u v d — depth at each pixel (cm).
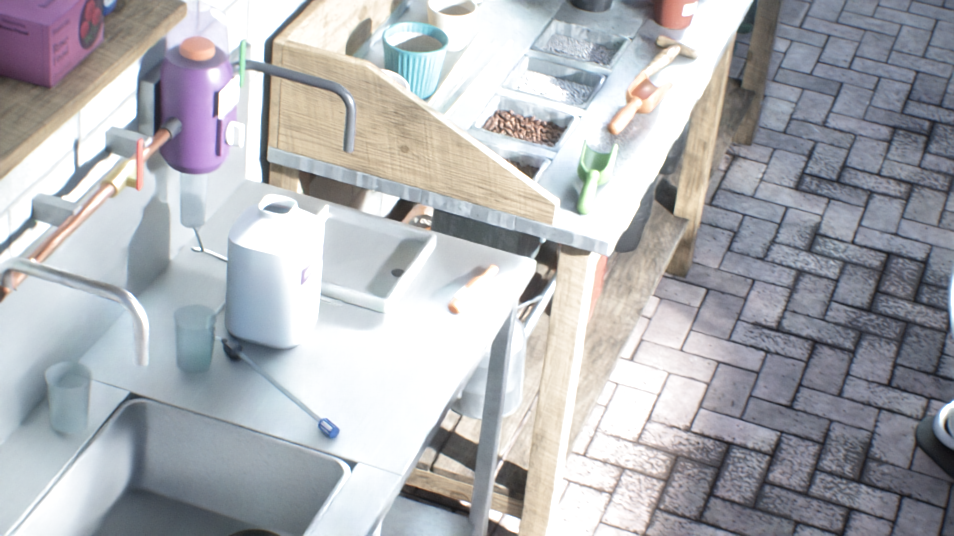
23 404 336.4
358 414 348.0
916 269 567.8
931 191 604.3
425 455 448.4
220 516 351.5
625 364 516.0
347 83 400.5
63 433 336.0
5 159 268.4
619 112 435.1
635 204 412.6
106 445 339.9
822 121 633.6
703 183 535.5
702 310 539.9
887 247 575.7
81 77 288.3
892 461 494.6
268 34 404.3
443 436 454.6
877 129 632.8
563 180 415.6
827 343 533.1
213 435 343.9
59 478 327.0
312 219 357.7
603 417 496.8
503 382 404.5
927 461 495.8
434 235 391.6
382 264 385.7
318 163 412.4
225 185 397.8
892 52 678.1
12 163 270.1
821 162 612.1
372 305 373.0
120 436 344.8
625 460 483.7
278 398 349.4
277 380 353.6
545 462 433.4
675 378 513.3
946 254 575.8
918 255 573.8
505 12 476.3
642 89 446.7
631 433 492.6
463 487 445.9
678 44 465.9
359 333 367.6
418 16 470.0
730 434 496.2
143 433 349.0
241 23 389.0
